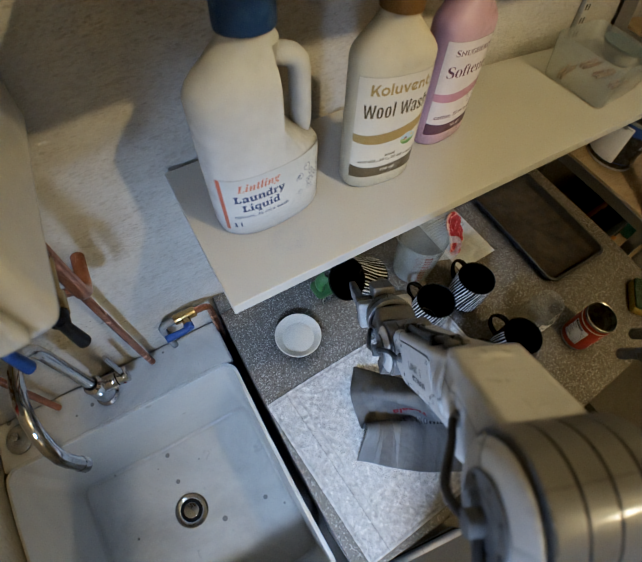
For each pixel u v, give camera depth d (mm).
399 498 693
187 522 956
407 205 494
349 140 448
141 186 527
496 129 581
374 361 828
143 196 542
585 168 1037
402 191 507
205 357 870
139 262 641
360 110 406
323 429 755
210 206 486
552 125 595
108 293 658
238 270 438
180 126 488
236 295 422
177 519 957
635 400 1677
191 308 782
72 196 479
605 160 1022
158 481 1005
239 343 847
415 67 374
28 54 328
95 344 749
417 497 694
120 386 830
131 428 857
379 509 683
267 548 932
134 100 428
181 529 946
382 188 508
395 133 442
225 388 961
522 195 1095
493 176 526
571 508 141
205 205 487
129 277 656
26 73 341
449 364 264
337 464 722
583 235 1012
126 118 440
